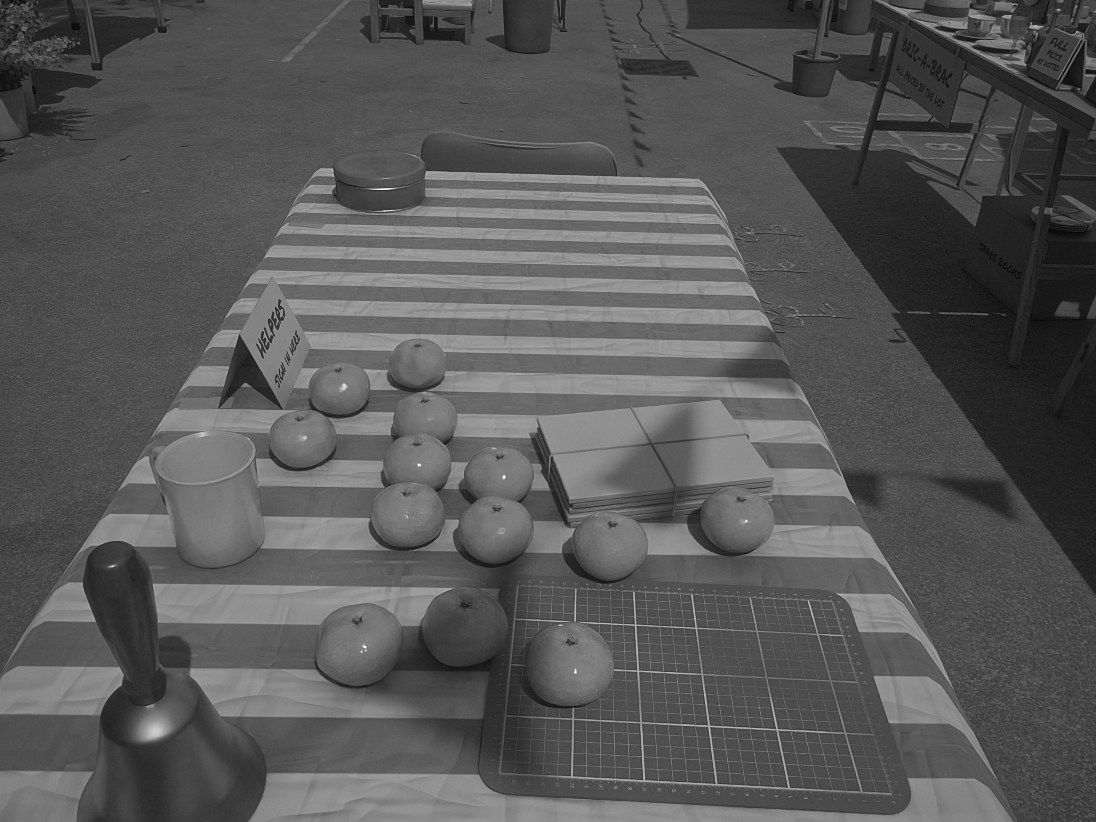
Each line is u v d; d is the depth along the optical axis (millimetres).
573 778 659
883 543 2063
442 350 1102
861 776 668
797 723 706
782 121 5014
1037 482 2279
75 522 2029
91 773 651
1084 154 4682
